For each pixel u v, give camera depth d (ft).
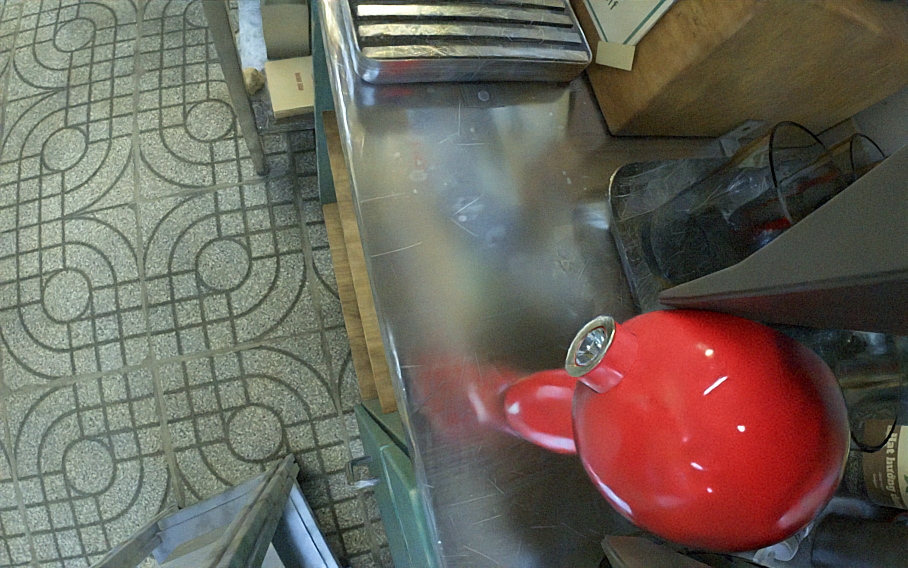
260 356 2.973
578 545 0.652
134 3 3.138
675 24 0.597
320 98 1.822
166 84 3.111
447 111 0.735
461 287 0.680
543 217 0.746
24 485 2.301
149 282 2.835
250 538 1.294
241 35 2.693
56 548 2.284
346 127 0.679
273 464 2.857
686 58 0.600
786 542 0.675
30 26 2.816
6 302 2.480
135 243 2.849
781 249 0.195
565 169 0.781
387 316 0.640
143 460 2.604
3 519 2.198
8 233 2.556
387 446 1.118
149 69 3.088
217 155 3.137
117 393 2.635
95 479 2.475
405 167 0.692
